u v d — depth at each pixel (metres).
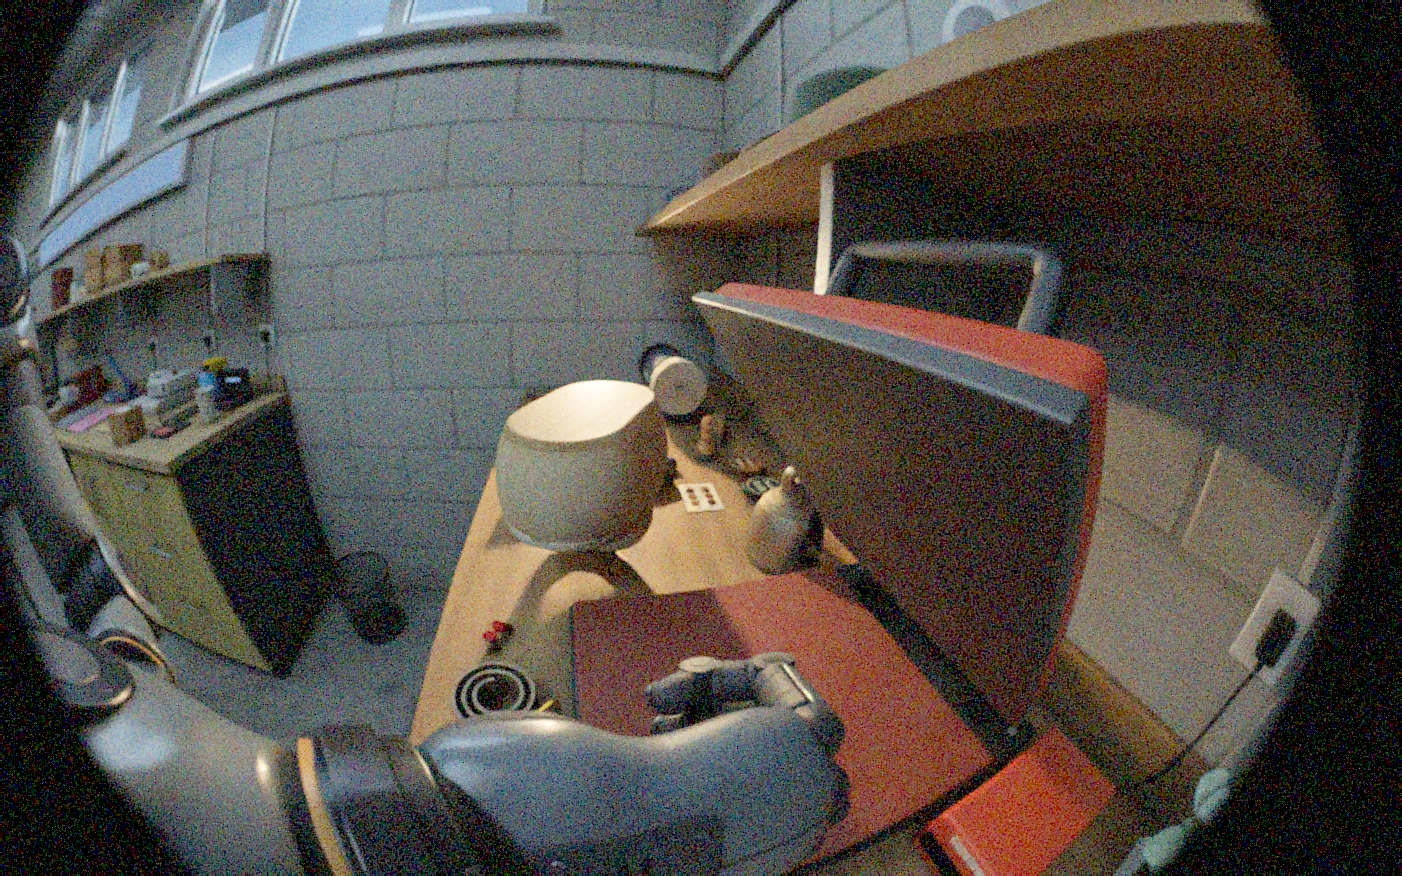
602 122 1.209
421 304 1.226
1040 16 0.080
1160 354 0.201
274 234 1.013
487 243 1.231
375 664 1.029
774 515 0.543
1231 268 0.113
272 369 1.124
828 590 0.446
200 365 1.011
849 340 0.148
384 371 1.247
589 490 0.418
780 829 0.059
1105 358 0.264
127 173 0.575
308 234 1.057
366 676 0.965
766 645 0.368
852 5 0.549
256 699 0.648
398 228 1.145
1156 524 0.191
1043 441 0.073
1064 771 0.126
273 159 0.934
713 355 1.502
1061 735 0.161
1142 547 0.201
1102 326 0.266
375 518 1.357
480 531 0.593
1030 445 0.078
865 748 0.237
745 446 0.978
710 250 1.216
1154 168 0.117
